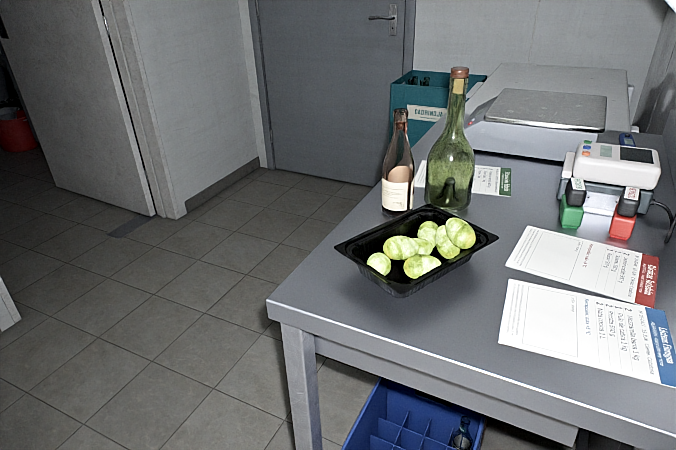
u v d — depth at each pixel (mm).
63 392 1681
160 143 2510
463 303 700
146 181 2675
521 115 1131
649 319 658
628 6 1989
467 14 2282
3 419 1594
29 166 3506
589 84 1822
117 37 2251
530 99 1241
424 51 2457
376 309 695
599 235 848
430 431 1441
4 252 2494
